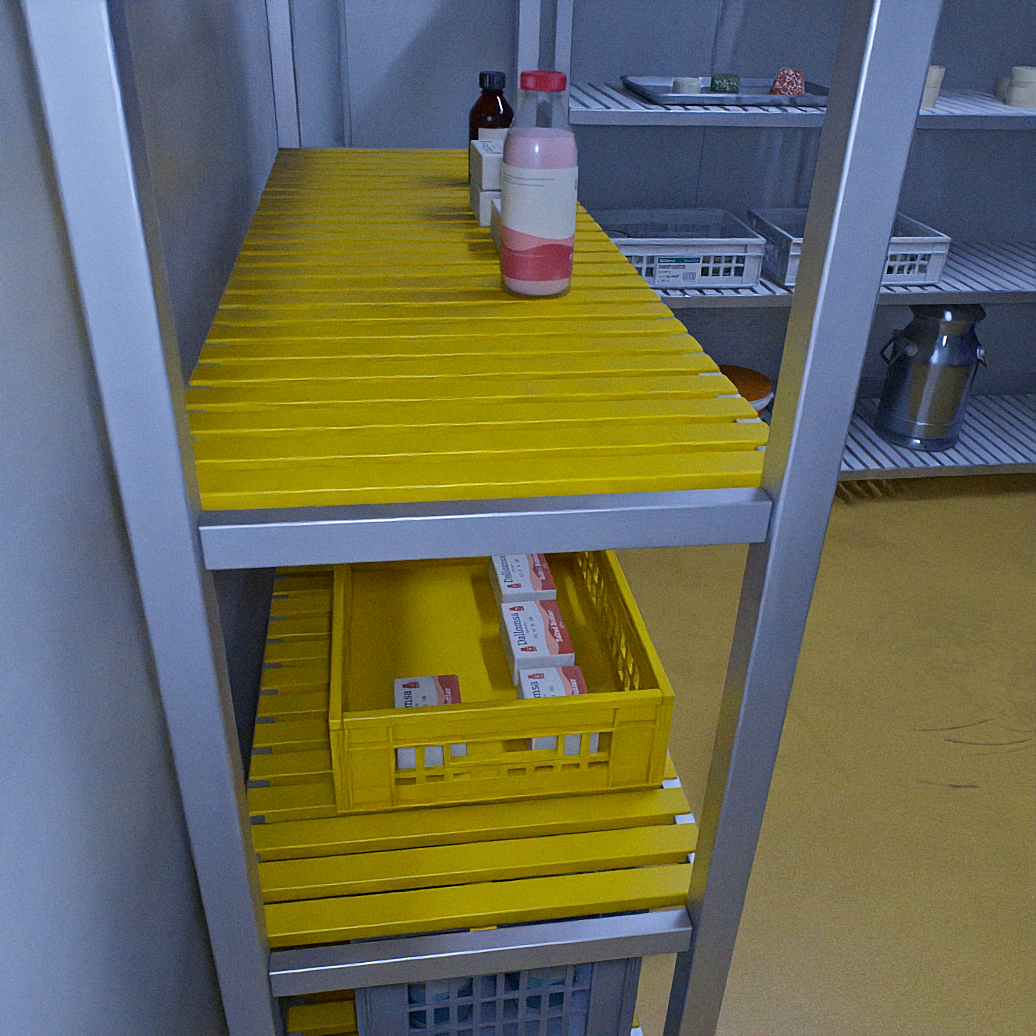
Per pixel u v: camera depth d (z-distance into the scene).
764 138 2.598
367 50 2.356
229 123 1.358
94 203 0.445
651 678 0.891
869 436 2.752
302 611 1.144
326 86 2.383
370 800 0.874
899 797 1.729
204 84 1.162
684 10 2.413
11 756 0.486
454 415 0.675
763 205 2.690
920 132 2.650
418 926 0.790
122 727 0.687
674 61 2.469
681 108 2.052
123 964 0.663
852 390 0.552
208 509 0.574
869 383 3.003
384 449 0.627
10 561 0.496
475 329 0.828
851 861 1.603
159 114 0.902
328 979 0.759
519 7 1.474
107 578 0.667
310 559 0.566
